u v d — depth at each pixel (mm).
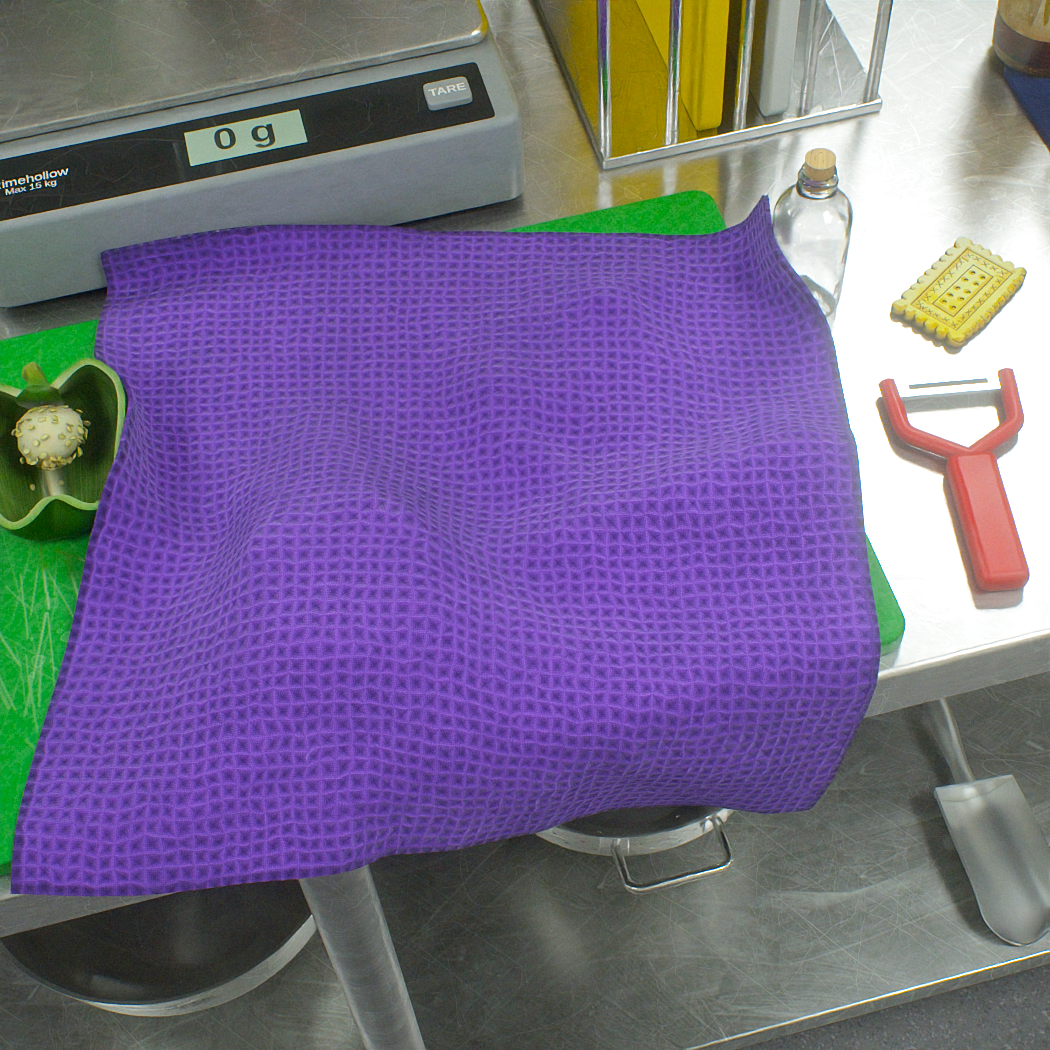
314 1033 1307
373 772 721
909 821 1384
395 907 1363
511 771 732
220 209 876
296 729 716
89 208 856
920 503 804
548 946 1338
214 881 716
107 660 757
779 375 833
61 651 764
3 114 884
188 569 779
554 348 839
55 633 770
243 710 717
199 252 891
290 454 801
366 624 721
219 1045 1305
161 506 796
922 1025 1556
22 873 704
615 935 1340
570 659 735
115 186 862
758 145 950
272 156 869
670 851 1379
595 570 762
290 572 733
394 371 847
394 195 899
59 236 864
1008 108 958
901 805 1393
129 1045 1309
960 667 763
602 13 863
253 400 840
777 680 740
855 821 1386
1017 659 771
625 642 744
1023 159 934
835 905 1346
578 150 955
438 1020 1308
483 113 880
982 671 772
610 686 734
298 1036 1306
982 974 1315
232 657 725
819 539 761
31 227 854
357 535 743
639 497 768
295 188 878
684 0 907
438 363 846
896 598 774
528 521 781
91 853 707
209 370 853
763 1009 1300
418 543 744
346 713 717
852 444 770
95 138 885
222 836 715
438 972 1330
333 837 719
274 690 715
